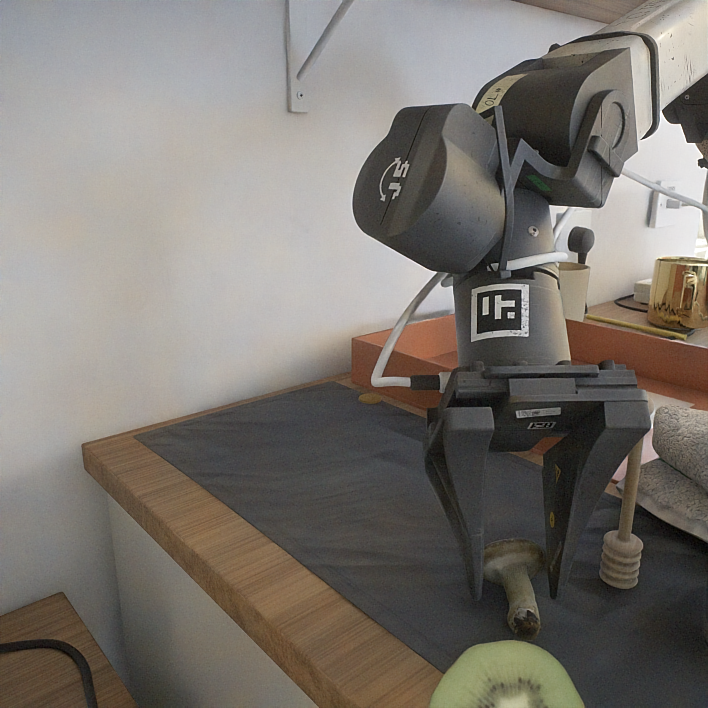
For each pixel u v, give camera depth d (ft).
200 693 1.529
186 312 1.960
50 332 1.716
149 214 1.818
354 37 2.131
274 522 1.401
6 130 1.547
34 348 1.699
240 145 1.952
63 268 1.701
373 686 0.974
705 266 2.819
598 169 1.102
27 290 1.657
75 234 1.702
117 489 1.613
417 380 1.097
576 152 1.072
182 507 1.465
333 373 2.404
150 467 1.651
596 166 1.096
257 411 2.003
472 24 2.465
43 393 1.740
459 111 0.962
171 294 1.915
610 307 3.385
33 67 1.554
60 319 1.726
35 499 1.790
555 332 1.055
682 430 1.386
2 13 1.490
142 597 1.730
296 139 2.075
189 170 1.866
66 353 1.756
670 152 3.706
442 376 1.095
